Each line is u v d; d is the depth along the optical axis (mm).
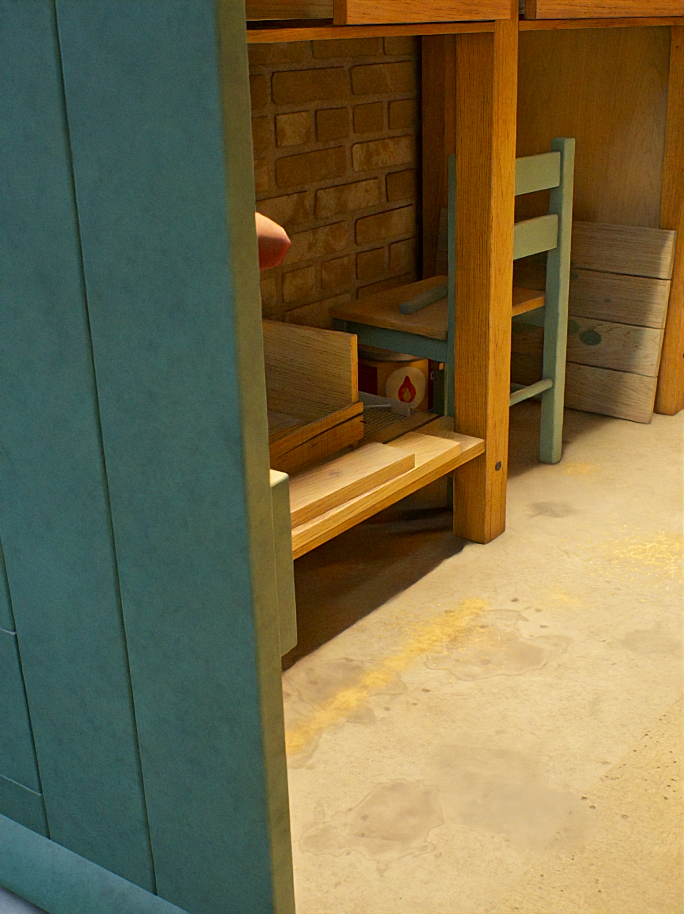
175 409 722
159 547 775
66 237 727
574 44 2119
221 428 705
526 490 1863
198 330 688
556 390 1913
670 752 1192
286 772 816
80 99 681
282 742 803
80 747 913
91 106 678
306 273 2184
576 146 2182
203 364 695
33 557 862
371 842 1078
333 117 2147
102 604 833
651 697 1291
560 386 1919
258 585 741
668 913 977
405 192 2384
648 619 1458
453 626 1454
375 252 2346
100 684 868
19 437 823
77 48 669
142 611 809
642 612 1475
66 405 781
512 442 2072
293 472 1460
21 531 860
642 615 1468
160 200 671
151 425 739
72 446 792
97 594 832
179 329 697
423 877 1031
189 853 876
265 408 711
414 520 1765
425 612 1493
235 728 793
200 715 811
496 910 989
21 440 823
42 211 732
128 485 772
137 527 781
